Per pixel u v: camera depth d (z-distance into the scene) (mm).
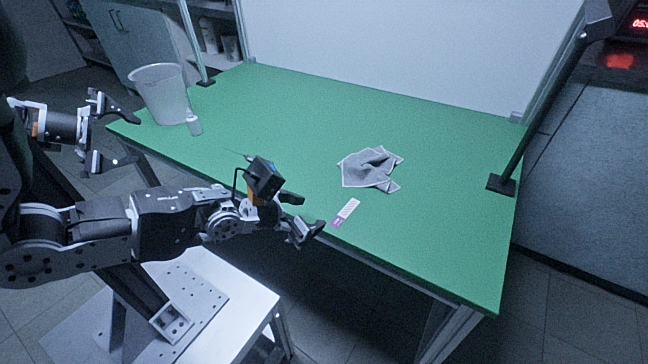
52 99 2798
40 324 1193
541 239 1205
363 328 1146
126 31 2085
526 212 1173
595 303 1198
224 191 439
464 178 724
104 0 2047
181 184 1821
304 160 796
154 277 815
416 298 1231
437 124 919
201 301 749
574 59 484
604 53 853
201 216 443
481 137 858
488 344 1092
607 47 890
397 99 1057
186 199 397
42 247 288
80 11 2899
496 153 798
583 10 688
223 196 432
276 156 814
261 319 720
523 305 1199
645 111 804
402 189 700
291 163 788
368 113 984
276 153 824
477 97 952
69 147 2167
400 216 636
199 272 823
